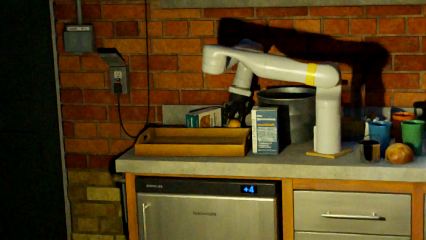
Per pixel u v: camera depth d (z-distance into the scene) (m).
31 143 4.388
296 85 3.921
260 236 3.432
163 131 3.819
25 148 4.402
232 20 3.931
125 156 3.562
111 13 4.057
